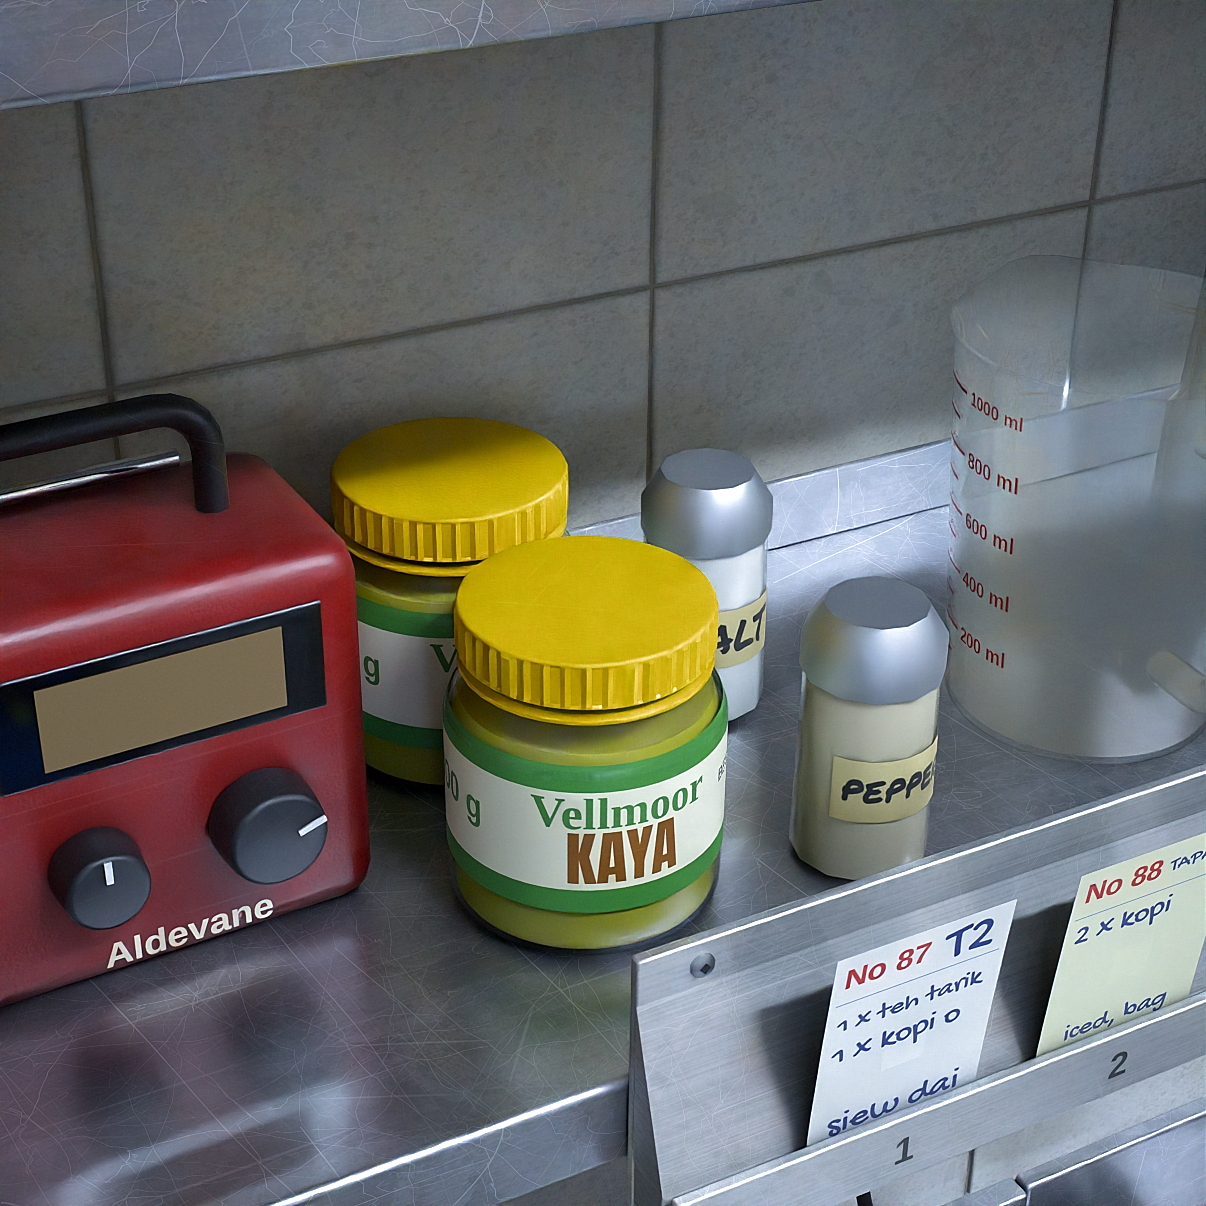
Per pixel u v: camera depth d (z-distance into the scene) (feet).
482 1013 2.039
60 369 2.260
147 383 2.322
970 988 1.981
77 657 1.886
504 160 2.397
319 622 1.996
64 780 1.935
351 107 2.283
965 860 2.023
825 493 2.832
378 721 2.313
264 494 2.061
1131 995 2.125
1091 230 2.860
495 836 2.057
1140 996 2.134
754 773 2.387
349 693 2.058
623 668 1.955
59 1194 1.835
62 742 1.912
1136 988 2.122
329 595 1.992
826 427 2.793
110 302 2.253
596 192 2.472
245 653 1.968
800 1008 1.980
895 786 2.152
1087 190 2.823
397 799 2.339
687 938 1.905
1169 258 2.948
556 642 1.979
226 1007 2.043
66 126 2.148
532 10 1.440
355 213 2.340
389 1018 2.032
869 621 2.092
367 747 2.352
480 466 2.290
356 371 2.428
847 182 2.634
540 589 2.064
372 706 2.308
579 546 2.139
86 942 2.026
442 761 2.318
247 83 2.217
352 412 2.450
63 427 1.914
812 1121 1.976
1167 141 2.850
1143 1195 3.925
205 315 2.311
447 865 2.238
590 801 2.002
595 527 2.678
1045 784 2.374
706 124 2.501
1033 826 2.055
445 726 2.083
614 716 1.983
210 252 2.281
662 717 2.056
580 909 2.065
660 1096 1.927
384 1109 1.927
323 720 2.051
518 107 2.376
